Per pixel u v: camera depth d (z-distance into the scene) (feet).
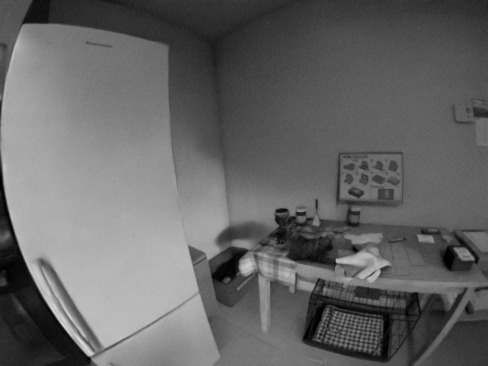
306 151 4.015
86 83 1.068
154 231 1.766
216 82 5.248
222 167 5.693
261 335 3.261
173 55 3.860
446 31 1.174
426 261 1.583
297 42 3.447
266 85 4.258
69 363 0.698
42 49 0.615
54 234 0.932
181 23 3.707
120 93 1.364
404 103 2.422
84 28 0.865
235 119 5.085
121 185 1.472
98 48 1.059
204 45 4.676
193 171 4.761
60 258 0.949
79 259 1.095
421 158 2.426
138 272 1.575
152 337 1.577
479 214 1.554
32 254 0.738
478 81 1.078
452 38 1.147
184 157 4.499
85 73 1.034
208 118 5.104
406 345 1.776
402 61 2.166
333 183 3.755
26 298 0.612
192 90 4.531
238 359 2.638
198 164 4.894
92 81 1.110
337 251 2.524
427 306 2.213
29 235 0.740
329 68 3.207
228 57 4.764
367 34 2.417
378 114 2.836
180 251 2.040
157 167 1.790
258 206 5.173
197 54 4.506
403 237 2.387
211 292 3.924
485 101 1.087
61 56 0.793
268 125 4.484
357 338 2.489
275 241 3.196
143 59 1.484
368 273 1.701
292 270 2.483
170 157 1.917
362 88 2.901
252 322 3.702
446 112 1.849
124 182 1.496
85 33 0.895
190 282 2.146
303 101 3.787
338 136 3.484
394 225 2.913
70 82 0.941
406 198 2.752
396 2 1.635
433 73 1.798
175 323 1.887
